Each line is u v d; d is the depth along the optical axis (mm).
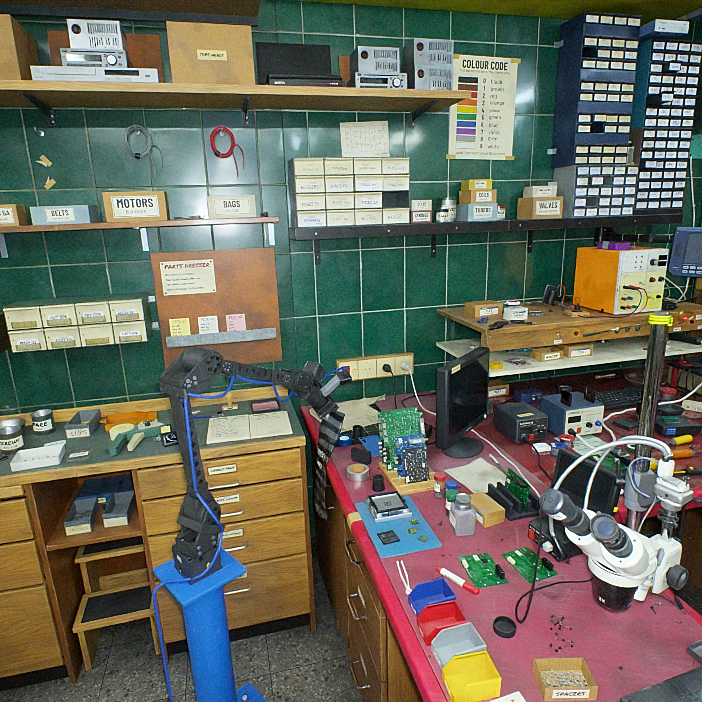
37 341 1770
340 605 1905
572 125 2109
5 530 1619
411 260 2220
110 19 1727
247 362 2139
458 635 990
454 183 2181
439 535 1330
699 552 2152
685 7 2025
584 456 970
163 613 1832
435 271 2261
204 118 1884
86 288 1928
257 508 1821
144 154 1842
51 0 1622
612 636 998
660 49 2092
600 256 2089
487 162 2195
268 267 2063
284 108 1927
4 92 1539
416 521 1386
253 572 1882
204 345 2077
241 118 1915
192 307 2028
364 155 2056
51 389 1987
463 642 994
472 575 1178
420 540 1305
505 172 2226
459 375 1661
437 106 1982
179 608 1843
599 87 2066
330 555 2038
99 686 1825
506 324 1932
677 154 2238
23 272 1862
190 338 2025
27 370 1948
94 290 1937
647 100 2134
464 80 2080
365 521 1396
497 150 2190
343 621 1874
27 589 1686
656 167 2226
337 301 2183
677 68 2101
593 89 2152
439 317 2322
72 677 1828
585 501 1076
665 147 2212
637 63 2158
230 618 1907
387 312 2253
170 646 1940
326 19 1899
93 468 1643
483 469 1640
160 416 2034
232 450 1747
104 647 1993
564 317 2045
